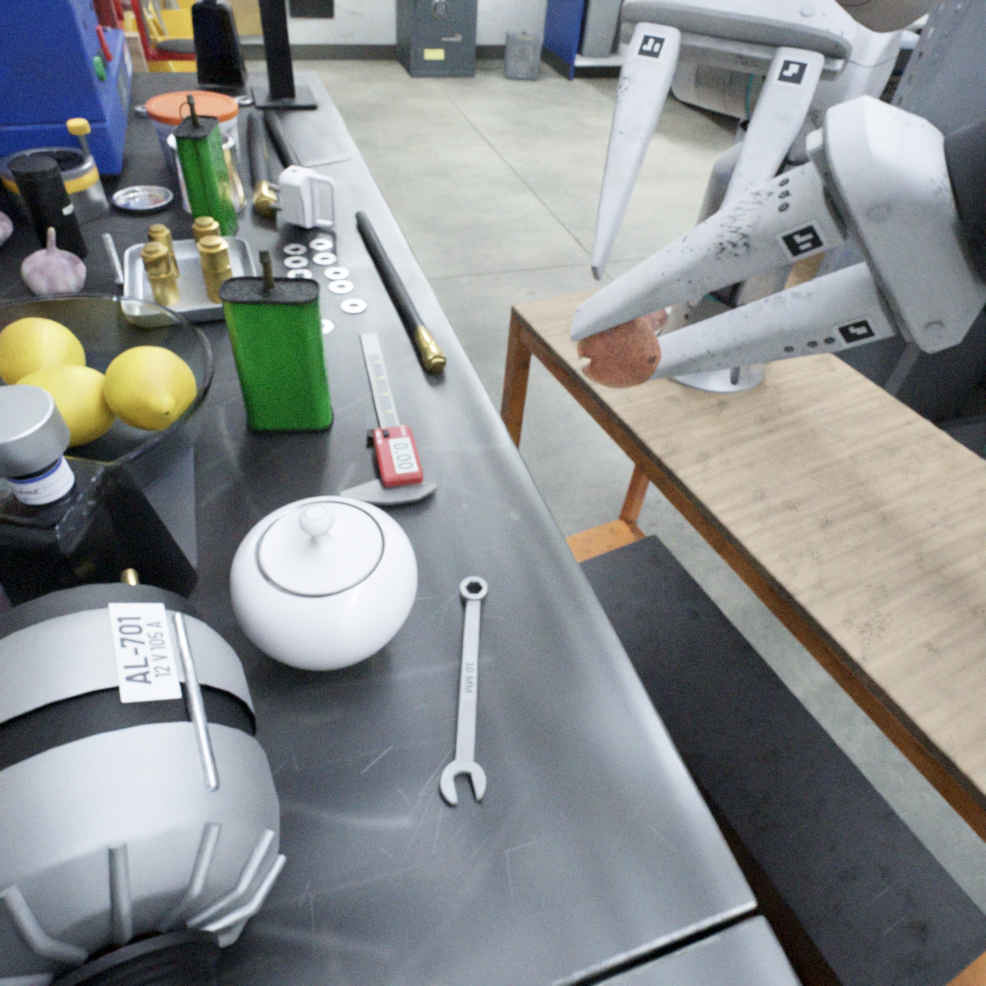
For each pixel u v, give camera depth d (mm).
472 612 454
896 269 233
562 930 333
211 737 281
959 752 564
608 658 443
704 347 303
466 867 350
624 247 2919
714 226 260
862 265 269
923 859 985
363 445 573
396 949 322
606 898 344
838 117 216
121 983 233
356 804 368
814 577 687
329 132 1106
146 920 250
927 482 805
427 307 739
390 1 4569
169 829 247
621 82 325
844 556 711
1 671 273
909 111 1309
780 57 309
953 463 834
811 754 1086
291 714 401
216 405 596
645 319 333
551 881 348
